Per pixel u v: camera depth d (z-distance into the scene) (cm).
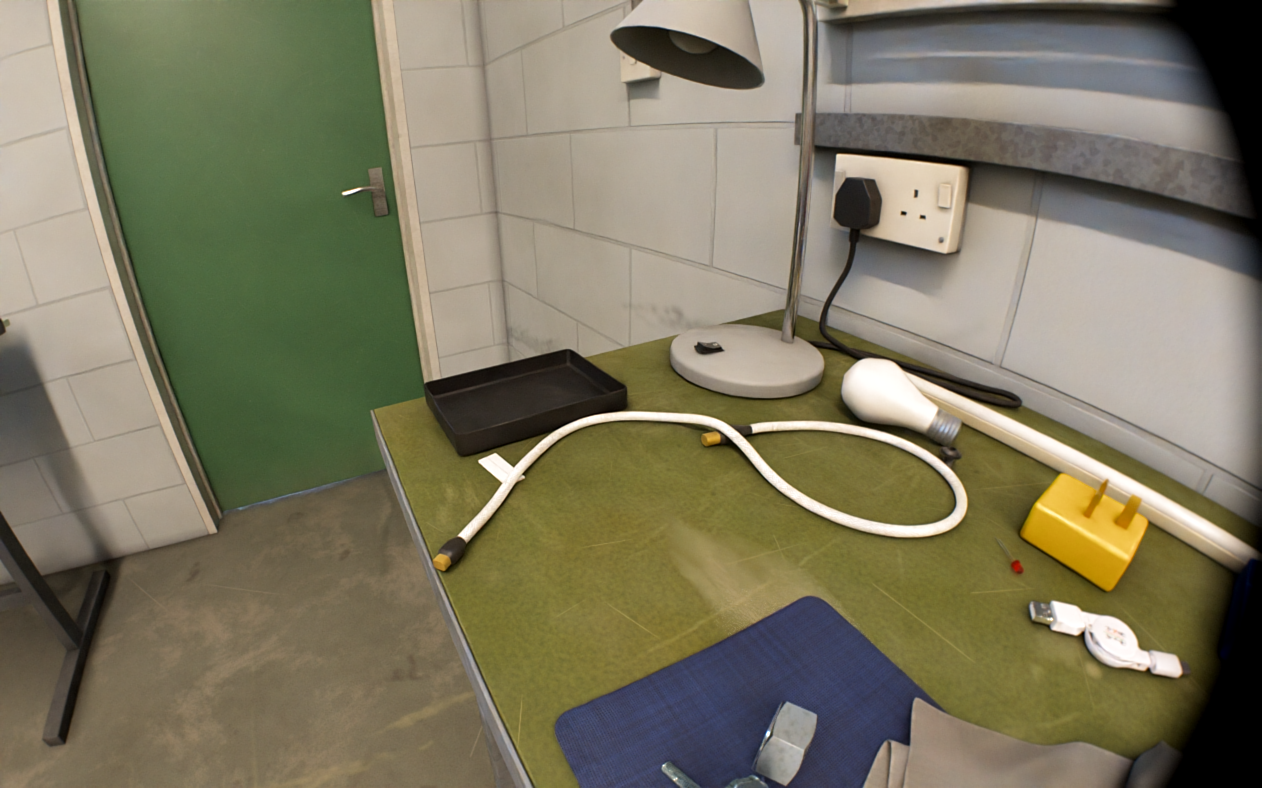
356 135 145.0
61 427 132.6
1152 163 22.1
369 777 91.4
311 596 138.7
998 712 16.5
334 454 183.5
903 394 35.6
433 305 164.5
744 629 23.8
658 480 36.1
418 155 144.3
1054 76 28.5
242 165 136.2
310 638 125.2
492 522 33.8
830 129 50.0
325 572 147.3
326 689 111.2
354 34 132.7
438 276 161.3
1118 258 28.0
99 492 144.3
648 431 42.1
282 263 151.7
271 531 165.5
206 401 158.4
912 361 48.9
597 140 99.0
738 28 32.5
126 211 128.1
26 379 123.5
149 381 139.1
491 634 25.7
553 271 133.1
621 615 26.0
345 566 149.2
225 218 140.1
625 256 101.1
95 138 114.9
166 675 113.2
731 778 17.3
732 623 24.5
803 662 21.5
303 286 156.9
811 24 36.7
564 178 115.4
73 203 113.2
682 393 47.4
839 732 17.9
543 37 105.9
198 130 127.7
